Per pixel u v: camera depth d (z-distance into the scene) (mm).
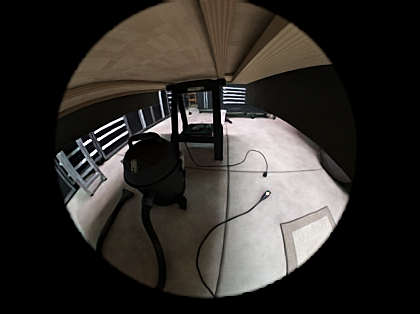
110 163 878
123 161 323
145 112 1713
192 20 66
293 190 489
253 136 1320
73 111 162
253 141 1189
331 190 306
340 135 66
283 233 265
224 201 539
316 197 349
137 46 101
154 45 124
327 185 369
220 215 458
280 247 205
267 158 865
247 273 140
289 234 243
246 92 892
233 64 336
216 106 739
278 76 296
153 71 323
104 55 64
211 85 680
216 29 82
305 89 162
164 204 433
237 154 966
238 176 713
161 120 2556
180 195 493
